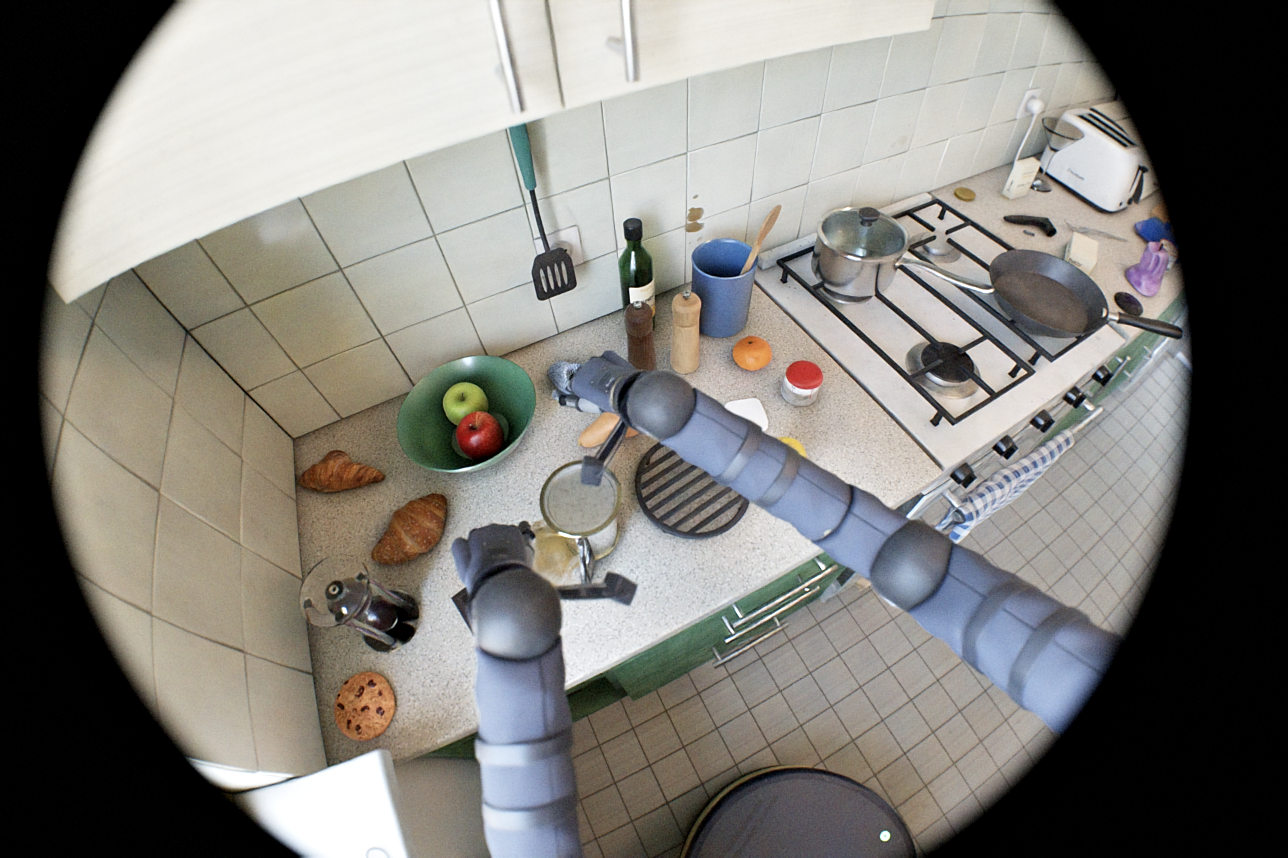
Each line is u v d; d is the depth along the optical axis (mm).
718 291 887
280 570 688
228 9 259
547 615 368
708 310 932
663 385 495
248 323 723
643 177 856
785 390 860
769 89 835
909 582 452
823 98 895
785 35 439
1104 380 902
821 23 444
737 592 679
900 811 1090
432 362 939
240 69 287
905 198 1219
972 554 430
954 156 1186
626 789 1209
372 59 321
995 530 1534
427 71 343
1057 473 1627
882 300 969
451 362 891
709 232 1015
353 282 760
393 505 813
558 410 906
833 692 1306
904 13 470
